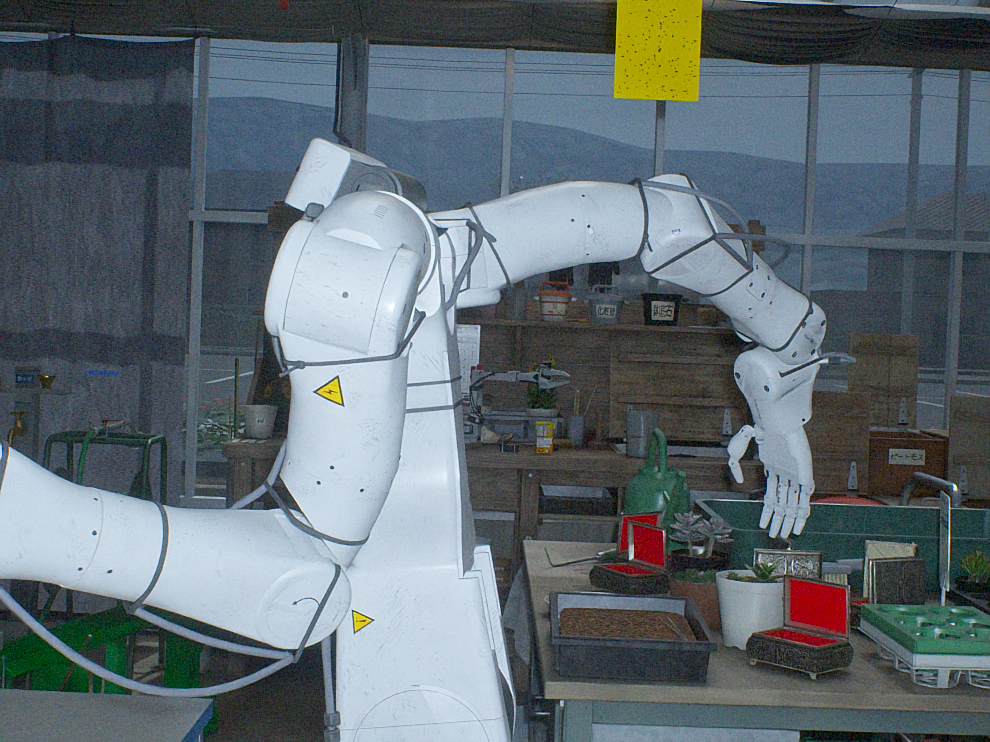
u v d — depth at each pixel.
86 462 5.420
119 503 1.139
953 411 5.280
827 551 2.835
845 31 5.217
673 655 2.052
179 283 5.390
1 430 5.413
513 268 1.593
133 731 1.811
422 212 1.293
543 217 1.595
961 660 2.054
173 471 5.420
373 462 1.177
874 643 2.358
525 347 5.641
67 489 1.112
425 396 1.330
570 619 2.267
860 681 2.097
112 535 1.118
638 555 2.760
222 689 1.162
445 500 1.338
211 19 5.338
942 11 5.145
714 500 3.295
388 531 1.322
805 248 5.798
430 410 1.329
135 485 4.701
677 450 5.413
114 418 5.401
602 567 2.713
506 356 5.642
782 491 2.055
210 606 1.180
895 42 5.324
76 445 5.413
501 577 5.414
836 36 5.266
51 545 1.090
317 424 1.159
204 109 5.769
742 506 3.295
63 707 1.903
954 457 5.267
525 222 1.591
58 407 5.417
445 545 1.307
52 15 5.295
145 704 1.936
